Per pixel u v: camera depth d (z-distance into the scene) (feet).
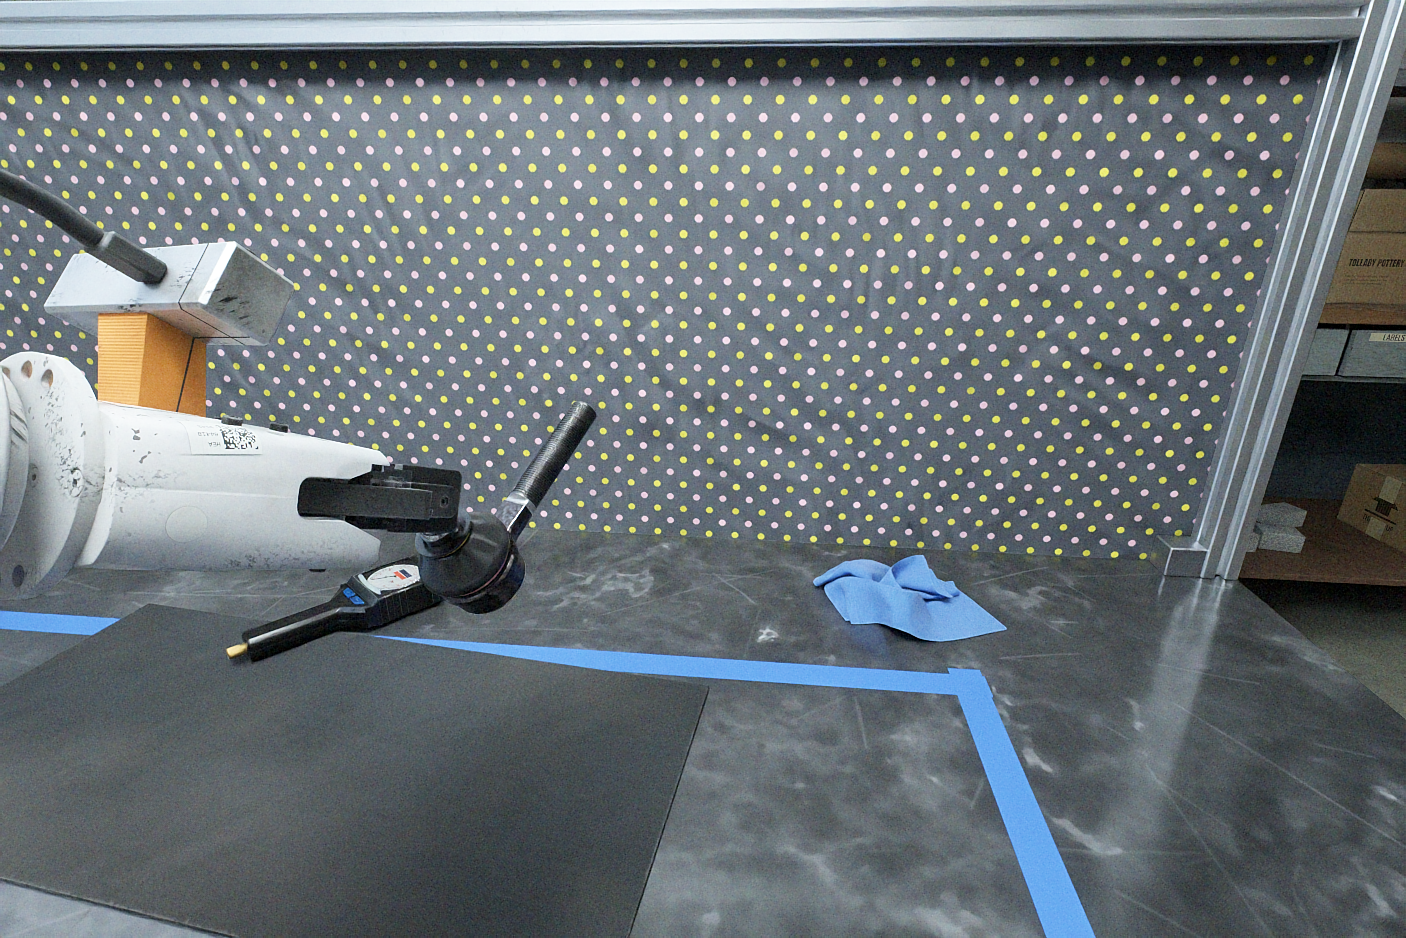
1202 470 2.667
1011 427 2.678
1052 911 1.418
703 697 2.002
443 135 2.502
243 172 2.613
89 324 0.840
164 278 0.756
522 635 2.290
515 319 2.712
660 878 1.479
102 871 1.471
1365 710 1.993
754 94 2.365
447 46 2.357
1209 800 1.687
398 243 2.652
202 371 0.819
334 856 1.510
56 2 2.348
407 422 2.906
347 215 2.633
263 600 2.470
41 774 1.713
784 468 2.822
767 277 2.569
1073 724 1.927
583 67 2.385
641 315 2.661
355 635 2.266
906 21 2.144
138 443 0.679
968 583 2.631
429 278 2.687
